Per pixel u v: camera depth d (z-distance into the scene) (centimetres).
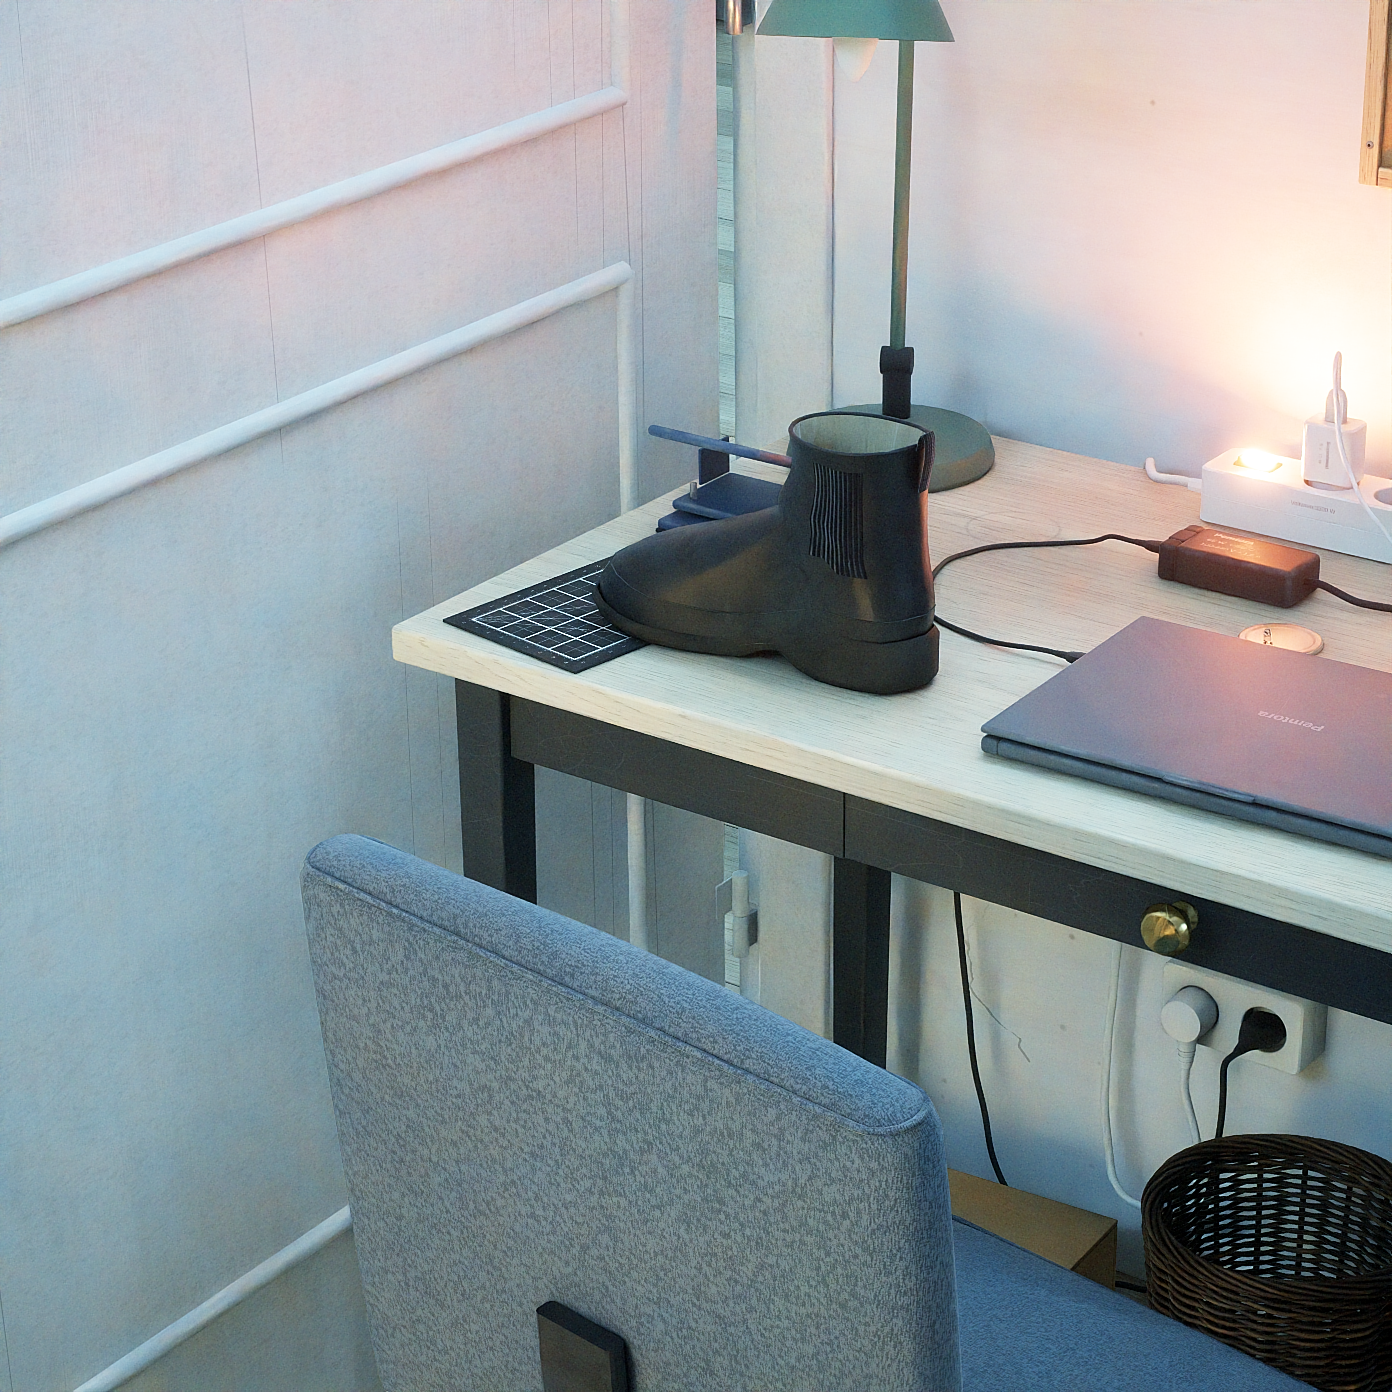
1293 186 261.4
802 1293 159.2
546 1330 172.7
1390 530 253.1
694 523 260.3
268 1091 266.6
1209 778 217.2
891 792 224.4
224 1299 266.7
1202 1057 293.1
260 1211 269.2
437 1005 171.2
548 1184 170.2
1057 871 223.6
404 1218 181.4
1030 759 223.4
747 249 293.3
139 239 234.7
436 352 261.7
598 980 163.0
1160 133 266.5
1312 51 256.8
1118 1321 213.5
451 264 262.3
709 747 232.3
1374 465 265.1
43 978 243.3
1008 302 279.7
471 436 268.9
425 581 268.3
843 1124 153.0
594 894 296.9
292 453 252.3
